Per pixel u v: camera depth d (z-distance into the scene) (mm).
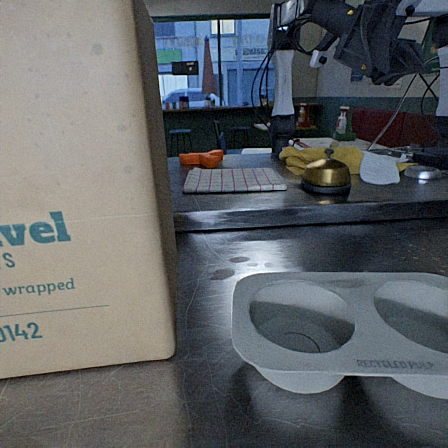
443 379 180
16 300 187
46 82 141
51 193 163
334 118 4032
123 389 206
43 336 201
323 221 445
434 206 446
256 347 184
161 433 177
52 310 194
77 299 193
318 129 4625
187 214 428
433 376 161
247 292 236
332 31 626
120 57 140
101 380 213
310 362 172
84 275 186
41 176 158
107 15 132
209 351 234
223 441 172
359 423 179
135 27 140
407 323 250
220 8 4083
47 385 210
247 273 335
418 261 345
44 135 150
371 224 444
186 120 4674
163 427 181
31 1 128
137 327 209
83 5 131
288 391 200
